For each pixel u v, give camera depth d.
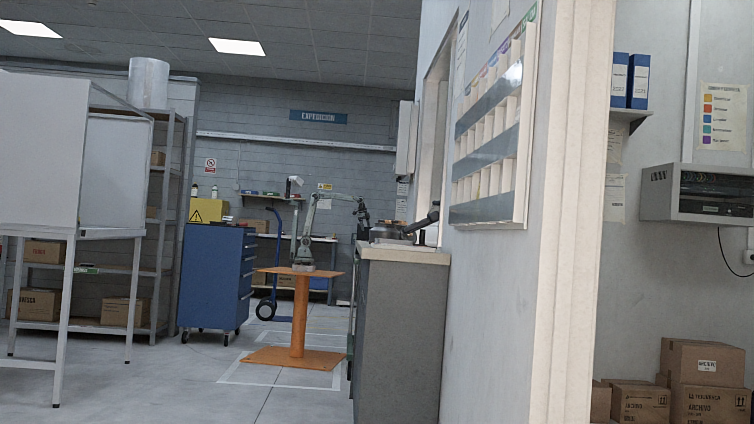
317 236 8.658
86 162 4.303
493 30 1.756
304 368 4.491
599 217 1.184
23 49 8.516
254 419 3.248
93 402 3.326
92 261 5.310
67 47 8.230
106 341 4.924
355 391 3.055
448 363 2.066
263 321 6.552
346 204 9.061
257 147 9.037
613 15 1.198
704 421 3.666
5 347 4.449
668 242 4.037
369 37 6.815
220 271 5.082
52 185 3.198
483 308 1.614
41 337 4.886
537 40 1.284
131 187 4.312
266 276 8.637
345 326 6.642
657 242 4.034
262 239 8.996
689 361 3.710
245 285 5.428
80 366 4.072
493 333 1.487
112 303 4.938
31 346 4.545
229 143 9.022
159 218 5.344
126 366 4.167
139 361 4.337
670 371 3.836
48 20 7.111
